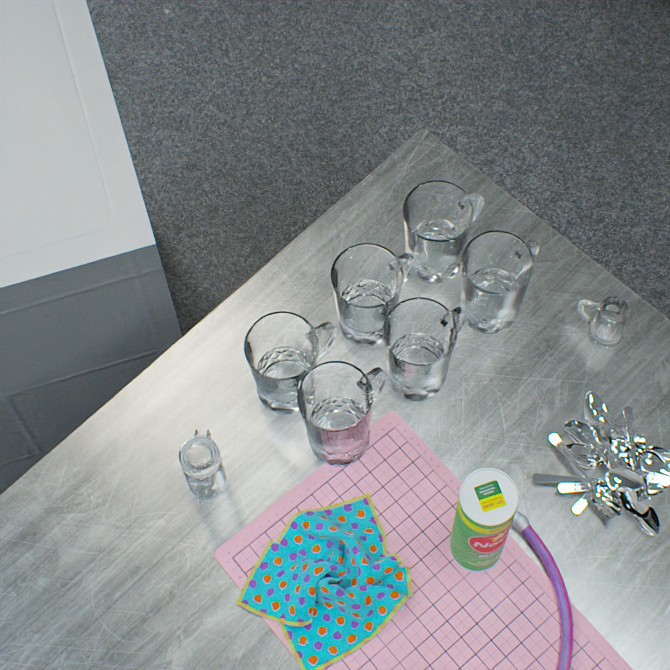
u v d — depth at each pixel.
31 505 1.536
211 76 2.935
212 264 2.692
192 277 2.678
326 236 1.709
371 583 1.452
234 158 2.822
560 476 1.520
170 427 1.580
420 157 1.768
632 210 2.731
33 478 1.552
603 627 1.448
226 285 2.666
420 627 1.451
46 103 1.879
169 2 3.047
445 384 1.599
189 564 1.495
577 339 1.625
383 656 1.436
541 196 2.754
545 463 1.545
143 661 1.442
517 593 1.467
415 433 1.566
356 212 1.727
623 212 2.729
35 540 1.514
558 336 1.628
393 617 1.457
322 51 2.963
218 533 1.513
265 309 1.658
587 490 1.512
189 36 2.995
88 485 1.546
